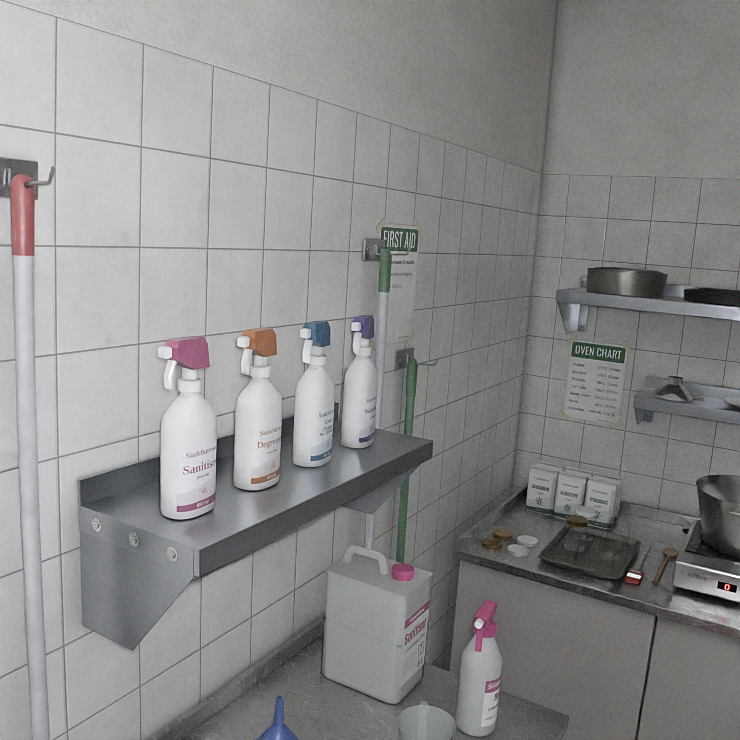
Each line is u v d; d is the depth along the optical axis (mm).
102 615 1085
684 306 2204
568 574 2125
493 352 2489
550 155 2654
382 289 1692
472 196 2157
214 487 1090
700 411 2308
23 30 898
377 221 1710
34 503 955
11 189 882
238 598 1454
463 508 2456
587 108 2565
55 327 1005
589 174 2591
